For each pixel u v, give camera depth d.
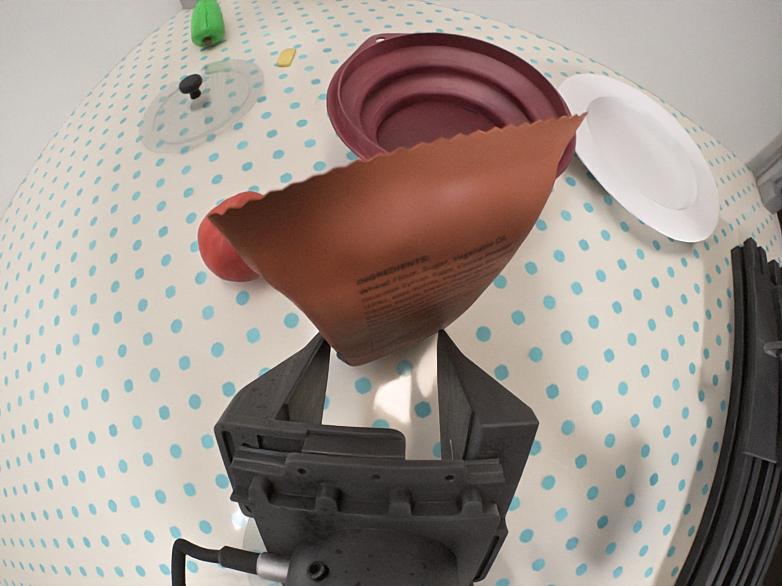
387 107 0.293
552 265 0.268
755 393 0.187
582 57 0.382
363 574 0.071
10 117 0.223
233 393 0.228
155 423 0.216
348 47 0.354
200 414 0.221
